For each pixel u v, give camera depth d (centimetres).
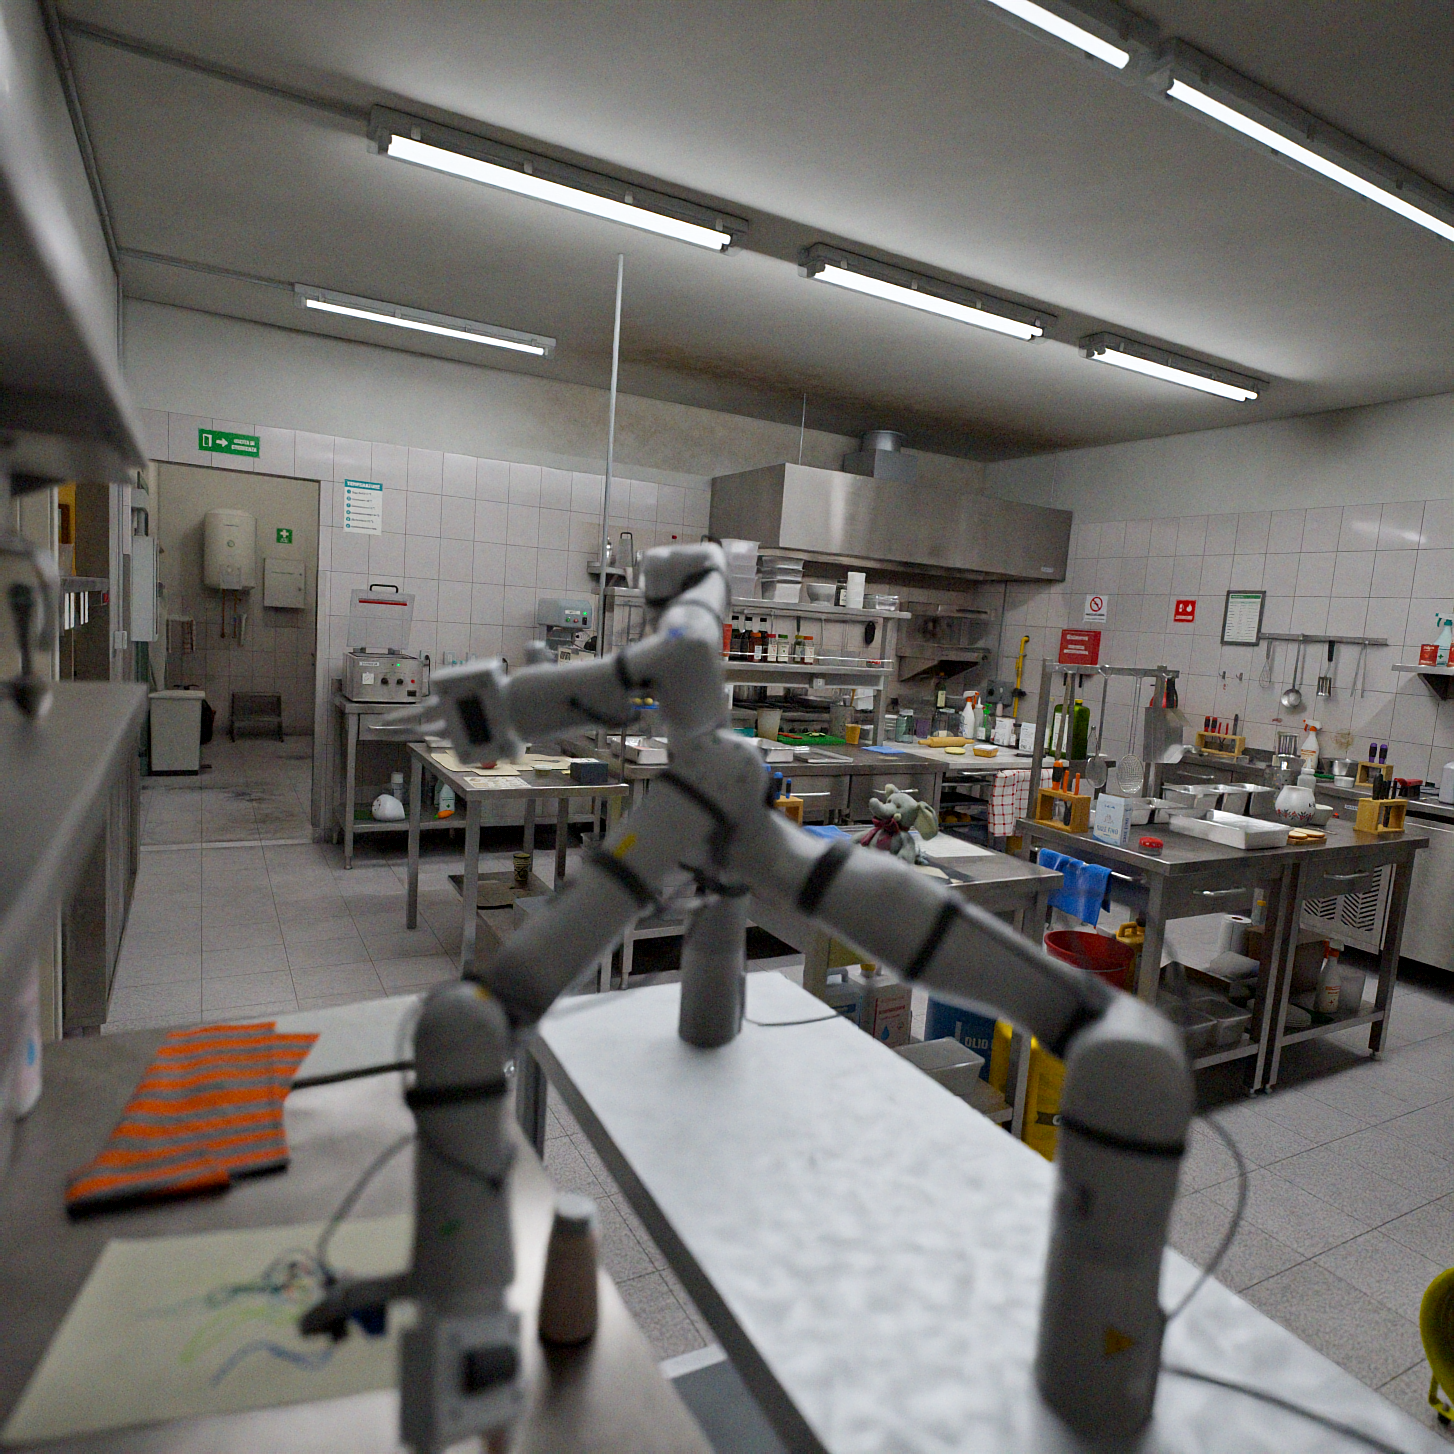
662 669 88.7
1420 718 491.7
